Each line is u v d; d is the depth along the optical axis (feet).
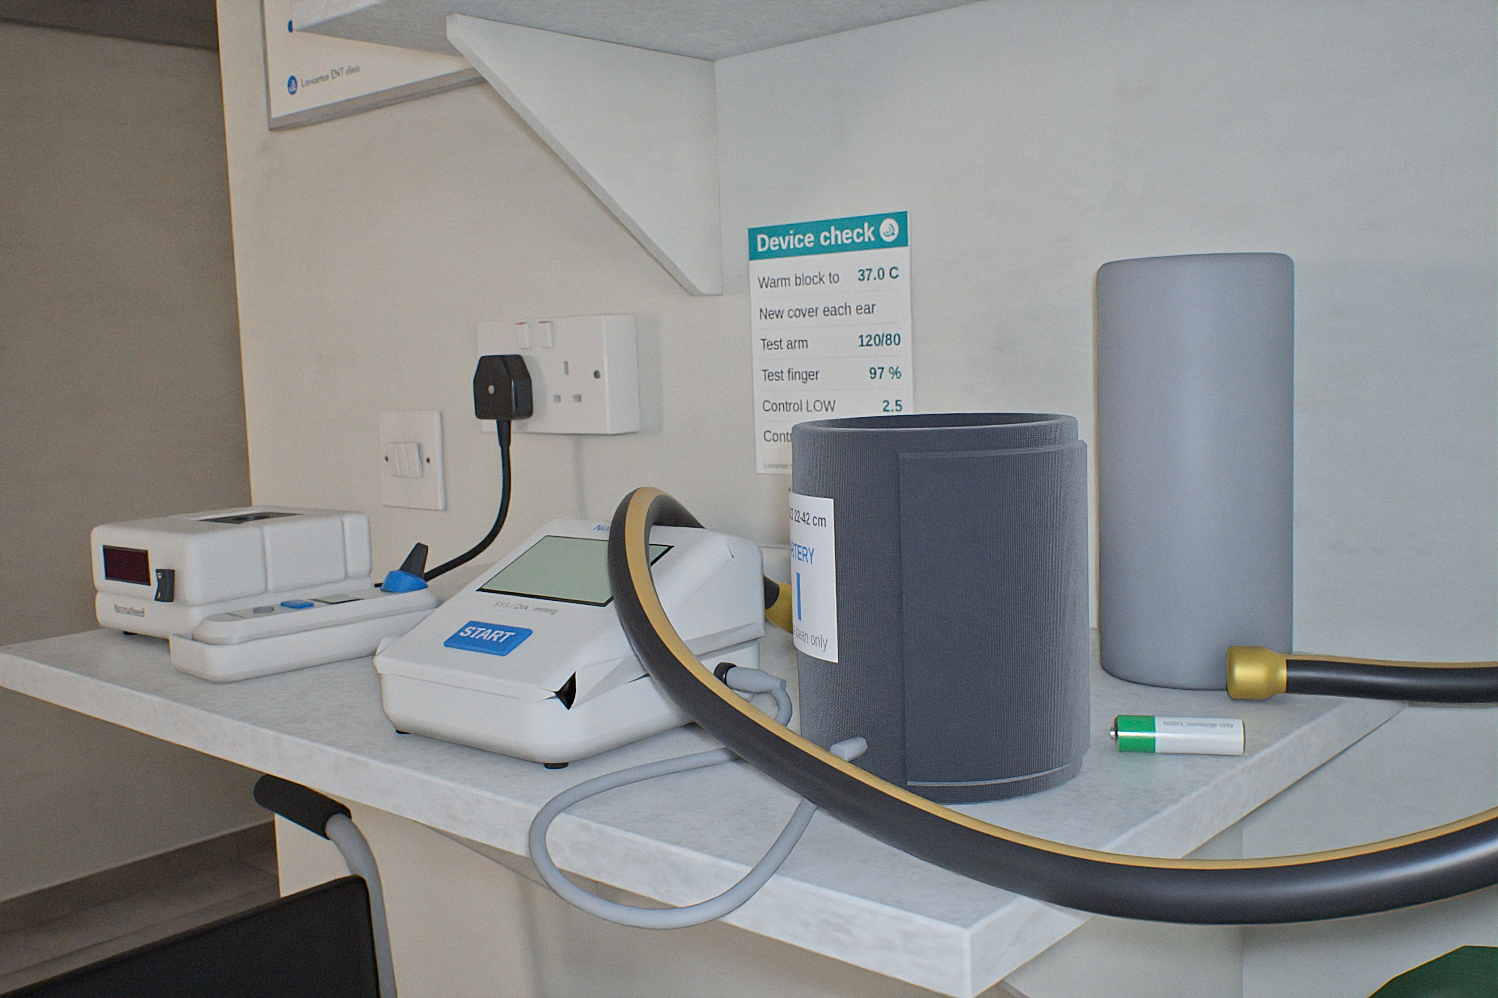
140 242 11.322
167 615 2.735
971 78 2.708
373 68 3.899
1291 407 2.162
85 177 10.978
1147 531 2.156
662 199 3.028
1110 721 1.998
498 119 3.636
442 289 3.862
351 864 3.755
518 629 1.970
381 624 2.620
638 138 2.968
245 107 4.432
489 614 2.057
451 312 3.845
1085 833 1.552
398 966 4.344
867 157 2.886
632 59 2.946
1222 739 1.798
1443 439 2.216
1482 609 2.203
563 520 2.285
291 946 3.485
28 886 10.876
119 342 11.229
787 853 1.485
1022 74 2.636
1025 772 1.658
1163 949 2.271
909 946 1.354
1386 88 2.219
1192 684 2.145
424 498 3.974
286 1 4.147
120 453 11.271
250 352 4.559
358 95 3.957
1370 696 2.018
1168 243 2.481
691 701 1.704
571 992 3.795
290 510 3.071
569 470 3.590
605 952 3.685
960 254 2.764
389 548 4.152
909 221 2.827
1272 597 2.146
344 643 2.569
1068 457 1.669
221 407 11.894
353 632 2.580
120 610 2.845
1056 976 2.009
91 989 3.130
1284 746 1.881
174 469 11.610
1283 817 2.447
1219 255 2.080
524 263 3.625
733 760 1.875
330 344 4.250
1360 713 2.104
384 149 3.973
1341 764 2.372
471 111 3.705
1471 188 2.154
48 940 10.591
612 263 3.411
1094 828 1.567
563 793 1.696
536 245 3.587
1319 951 2.428
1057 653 1.672
